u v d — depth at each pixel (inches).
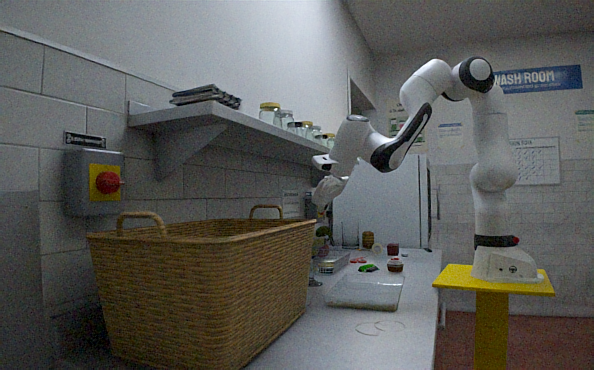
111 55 29.62
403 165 77.15
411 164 76.47
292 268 30.69
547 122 123.02
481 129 42.58
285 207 61.90
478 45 132.70
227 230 40.17
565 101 120.35
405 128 40.12
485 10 108.13
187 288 21.06
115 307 23.69
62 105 25.33
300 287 33.12
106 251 23.40
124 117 30.92
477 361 42.41
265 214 55.21
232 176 46.89
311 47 76.85
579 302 117.66
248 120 32.47
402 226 77.14
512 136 128.06
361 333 29.19
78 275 26.32
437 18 115.11
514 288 37.12
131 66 31.74
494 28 120.49
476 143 43.32
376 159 39.71
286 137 40.21
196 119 29.22
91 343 26.20
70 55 25.82
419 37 130.35
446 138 137.75
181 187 37.76
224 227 40.32
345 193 82.39
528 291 35.71
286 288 29.75
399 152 39.55
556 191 121.70
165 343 22.26
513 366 87.14
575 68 118.48
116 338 24.05
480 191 44.40
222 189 44.72
